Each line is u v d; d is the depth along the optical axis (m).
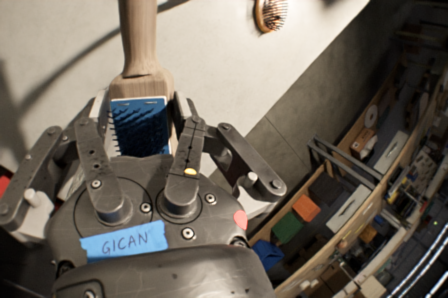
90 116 0.091
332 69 1.668
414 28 1.746
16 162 0.247
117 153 0.356
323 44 0.442
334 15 0.409
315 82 1.653
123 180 0.072
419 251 10.936
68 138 0.080
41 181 0.060
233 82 0.396
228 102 0.414
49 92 0.239
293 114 1.720
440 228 10.429
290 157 1.982
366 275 1.430
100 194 0.056
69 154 0.083
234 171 0.112
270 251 2.007
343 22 0.431
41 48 0.198
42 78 0.222
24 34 0.168
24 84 0.206
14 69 0.183
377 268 1.394
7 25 0.141
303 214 1.910
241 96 0.421
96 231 0.054
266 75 0.421
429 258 10.018
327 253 1.447
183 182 0.072
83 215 0.056
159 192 0.074
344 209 1.432
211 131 0.121
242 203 0.092
